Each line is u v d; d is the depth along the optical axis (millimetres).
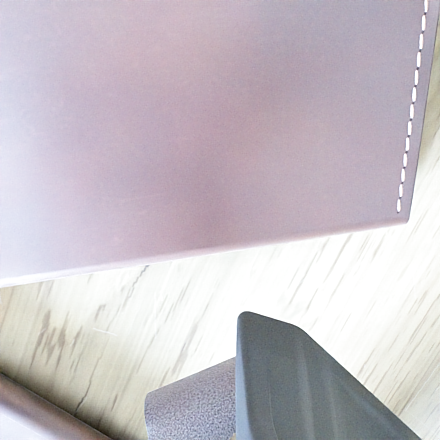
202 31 167
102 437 230
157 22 164
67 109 169
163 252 195
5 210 179
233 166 186
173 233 192
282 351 152
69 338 216
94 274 207
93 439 226
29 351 215
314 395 147
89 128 173
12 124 168
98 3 159
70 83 167
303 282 224
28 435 216
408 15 177
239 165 187
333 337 238
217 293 219
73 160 176
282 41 173
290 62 176
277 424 139
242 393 142
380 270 229
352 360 245
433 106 204
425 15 178
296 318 231
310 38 174
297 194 195
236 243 198
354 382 153
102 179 180
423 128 207
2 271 187
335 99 183
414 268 231
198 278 215
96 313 213
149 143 178
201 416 162
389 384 255
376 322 239
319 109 184
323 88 181
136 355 224
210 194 189
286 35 172
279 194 194
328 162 192
